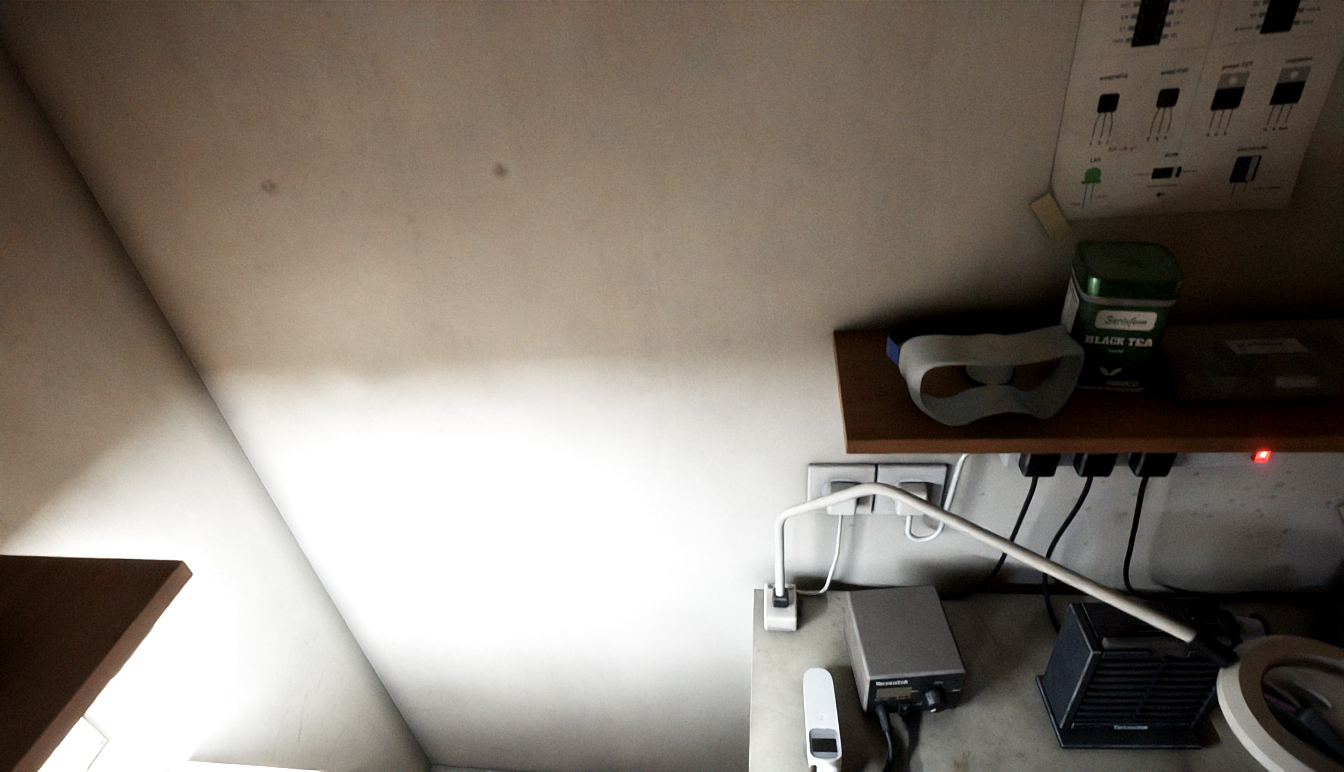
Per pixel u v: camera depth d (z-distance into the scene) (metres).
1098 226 0.704
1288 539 0.915
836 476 0.923
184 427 0.930
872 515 0.970
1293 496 0.874
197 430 0.951
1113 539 0.948
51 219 0.761
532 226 0.772
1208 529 0.920
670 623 1.163
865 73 0.645
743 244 0.758
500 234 0.782
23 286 0.731
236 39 0.688
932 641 0.857
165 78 0.718
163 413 0.898
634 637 1.197
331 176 0.763
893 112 0.663
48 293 0.756
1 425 0.708
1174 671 0.743
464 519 1.067
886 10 0.614
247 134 0.745
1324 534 0.904
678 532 1.032
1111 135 0.652
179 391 0.923
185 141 0.757
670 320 0.823
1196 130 0.641
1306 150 0.642
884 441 0.656
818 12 0.621
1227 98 0.623
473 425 0.953
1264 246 0.697
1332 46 0.592
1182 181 0.668
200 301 0.881
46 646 0.560
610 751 1.442
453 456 0.992
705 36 0.642
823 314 0.797
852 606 0.908
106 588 0.603
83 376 0.793
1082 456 0.805
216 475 0.982
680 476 0.966
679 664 1.230
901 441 0.654
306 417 0.979
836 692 0.909
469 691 1.364
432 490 1.038
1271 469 0.853
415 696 1.399
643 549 1.062
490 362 0.887
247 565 1.037
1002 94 0.643
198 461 0.951
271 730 1.078
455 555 1.121
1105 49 0.612
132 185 0.795
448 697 1.387
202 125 0.744
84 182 0.798
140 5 0.679
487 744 1.484
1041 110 0.647
